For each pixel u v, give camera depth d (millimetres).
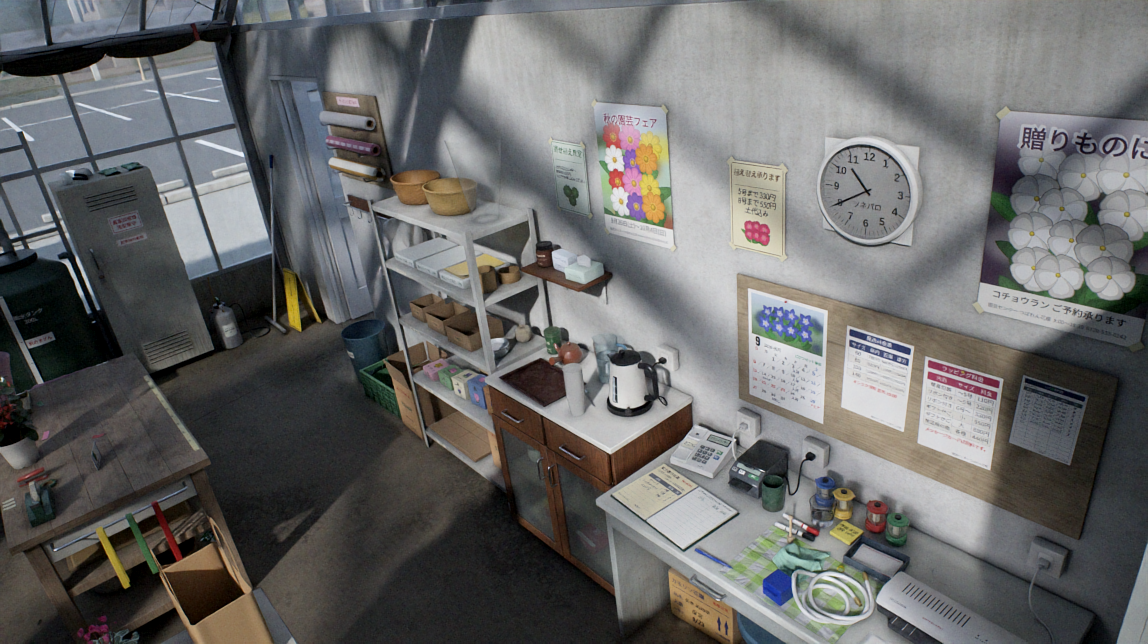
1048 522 1952
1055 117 1608
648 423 2787
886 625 2004
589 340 3337
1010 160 1713
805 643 2041
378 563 3477
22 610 3435
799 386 2459
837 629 2010
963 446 2068
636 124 2609
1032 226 1728
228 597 2149
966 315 1941
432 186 3481
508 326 3710
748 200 2352
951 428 2077
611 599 3122
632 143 2659
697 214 2552
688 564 2324
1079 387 1767
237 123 5843
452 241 3994
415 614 3168
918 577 2139
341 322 6079
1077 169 1612
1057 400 1818
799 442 2574
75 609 2906
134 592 3242
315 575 3449
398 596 3273
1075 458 1836
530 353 3457
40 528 2761
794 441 2591
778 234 2311
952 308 1964
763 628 2365
